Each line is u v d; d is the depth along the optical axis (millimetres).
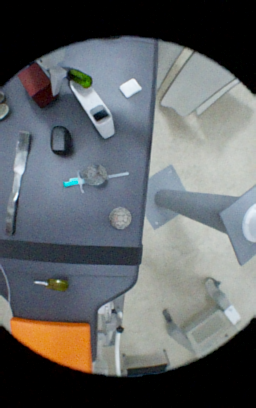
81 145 323
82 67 296
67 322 383
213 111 1208
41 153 316
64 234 348
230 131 1251
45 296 365
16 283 352
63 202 337
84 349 351
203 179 1288
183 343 1205
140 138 334
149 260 1346
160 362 1604
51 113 306
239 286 1528
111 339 1441
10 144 305
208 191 1310
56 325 365
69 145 306
